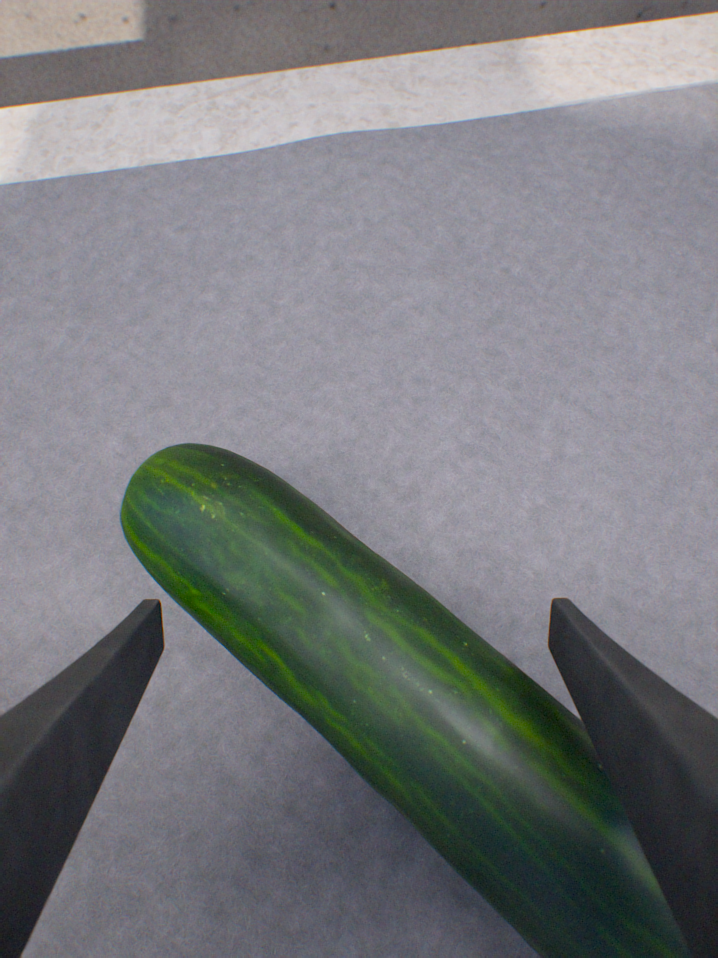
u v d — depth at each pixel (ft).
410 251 0.819
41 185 0.876
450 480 0.698
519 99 0.950
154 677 0.628
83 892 0.559
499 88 0.959
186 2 1.452
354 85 0.963
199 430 0.731
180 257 0.827
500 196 0.864
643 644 0.638
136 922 0.550
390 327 0.772
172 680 0.627
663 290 0.804
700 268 0.816
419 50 1.651
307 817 0.580
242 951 0.542
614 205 0.858
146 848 0.572
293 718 0.613
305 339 0.774
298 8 1.508
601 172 0.880
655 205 0.857
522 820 0.386
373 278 0.801
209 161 0.892
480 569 0.662
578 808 0.381
